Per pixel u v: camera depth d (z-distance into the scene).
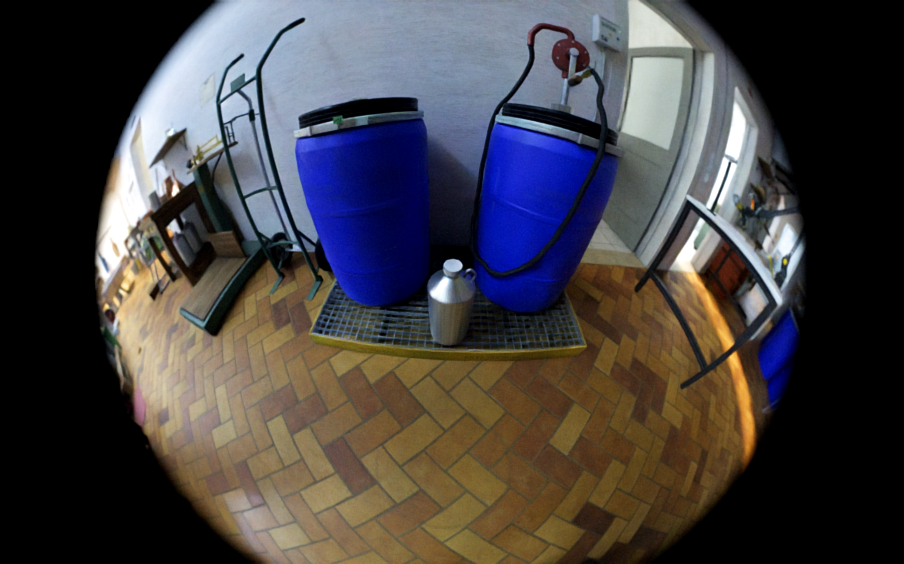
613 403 0.630
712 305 0.989
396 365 0.795
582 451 0.501
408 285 0.865
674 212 0.989
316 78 0.587
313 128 0.384
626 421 0.548
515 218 0.624
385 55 0.565
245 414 0.470
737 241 0.319
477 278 0.961
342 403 0.644
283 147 0.807
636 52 0.694
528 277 0.729
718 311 0.920
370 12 0.388
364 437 0.558
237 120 0.603
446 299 0.599
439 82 0.672
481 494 0.425
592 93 0.616
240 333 0.761
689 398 0.501
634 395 0.632
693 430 0.347
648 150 1.109
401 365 0.797
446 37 0.518
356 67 0.588
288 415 0.546
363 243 0.638
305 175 0.485
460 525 0.329
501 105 0.585
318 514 0.269
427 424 0.625
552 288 0.764
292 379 0.668
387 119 0.443
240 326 0.792
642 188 1.300
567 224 0.537
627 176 1.472
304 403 0.605
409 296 0.931
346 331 0.883
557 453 0.516
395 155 0.513
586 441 0.530
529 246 0.650
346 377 0.727
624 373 0.728
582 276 1.242
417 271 0.866
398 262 0.752
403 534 0.284
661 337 0.847
